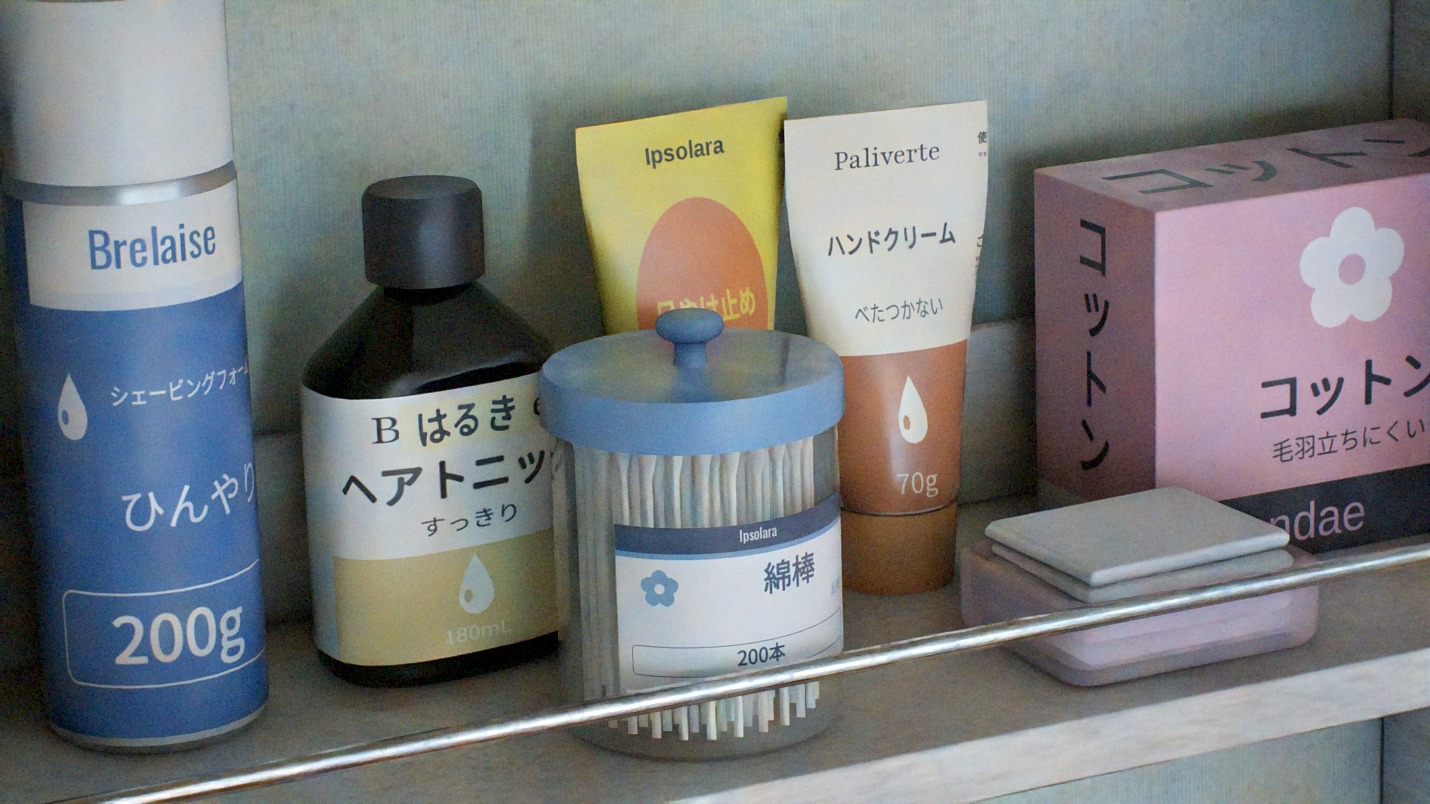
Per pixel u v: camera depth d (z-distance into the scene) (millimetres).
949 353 1136
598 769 1017
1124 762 1051
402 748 966
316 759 957
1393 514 1174
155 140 996
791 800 1009
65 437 1016
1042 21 1206
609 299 1098
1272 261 1136
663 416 992
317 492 1070
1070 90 1215
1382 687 1082
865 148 1122
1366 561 1078
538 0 1134
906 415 1130
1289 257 1138
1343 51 1255
